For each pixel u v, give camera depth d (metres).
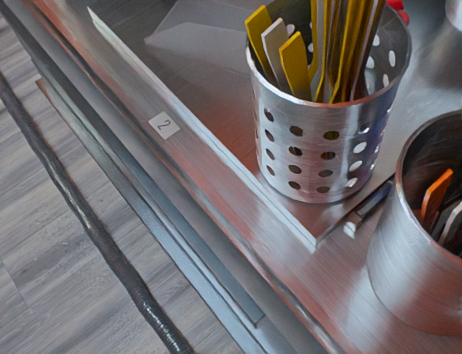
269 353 0.701
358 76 0.350
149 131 0.458
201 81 0.464
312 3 0.319
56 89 1.051
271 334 0.579
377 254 0.334
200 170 0.431
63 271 1.381
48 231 1.450
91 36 0.530
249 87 0.455
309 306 0.362
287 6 0.337
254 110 0.354
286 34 0.269
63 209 1.484
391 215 0.290
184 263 0.844
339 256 0.380
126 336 1.273
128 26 0.512
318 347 0.349
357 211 0.383
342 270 0.374
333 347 0.343
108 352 1.257
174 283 1.334
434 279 0.274
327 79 0.351
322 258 0.380
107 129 0.617
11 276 1.388
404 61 0.302
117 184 0.937
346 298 0.363
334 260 0.379
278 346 0.589
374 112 0.299
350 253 0.380
